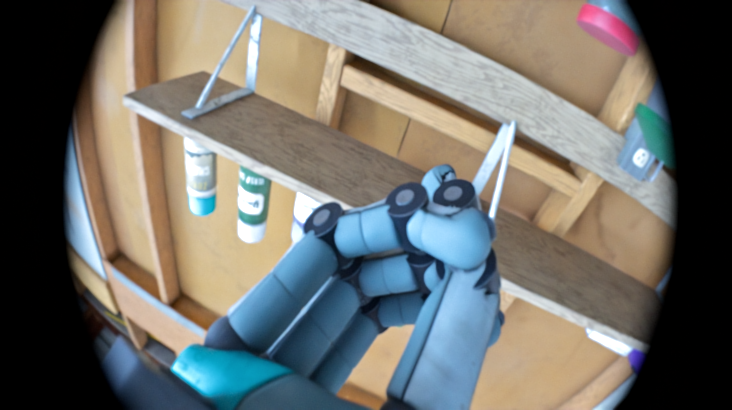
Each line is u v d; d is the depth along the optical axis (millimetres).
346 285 93
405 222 75
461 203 94
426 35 470
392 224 78
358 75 551
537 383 960
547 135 491
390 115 658
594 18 232
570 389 940
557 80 539
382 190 482
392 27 477
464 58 472
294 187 425
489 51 550
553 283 446
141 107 430
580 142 480
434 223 69
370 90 559
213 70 713
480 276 72
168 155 889
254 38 555
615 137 458
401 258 90
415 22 559
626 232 635
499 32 529
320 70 650
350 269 95
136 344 1608
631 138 445
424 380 58
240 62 686
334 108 599
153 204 922
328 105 591
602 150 475
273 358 81
